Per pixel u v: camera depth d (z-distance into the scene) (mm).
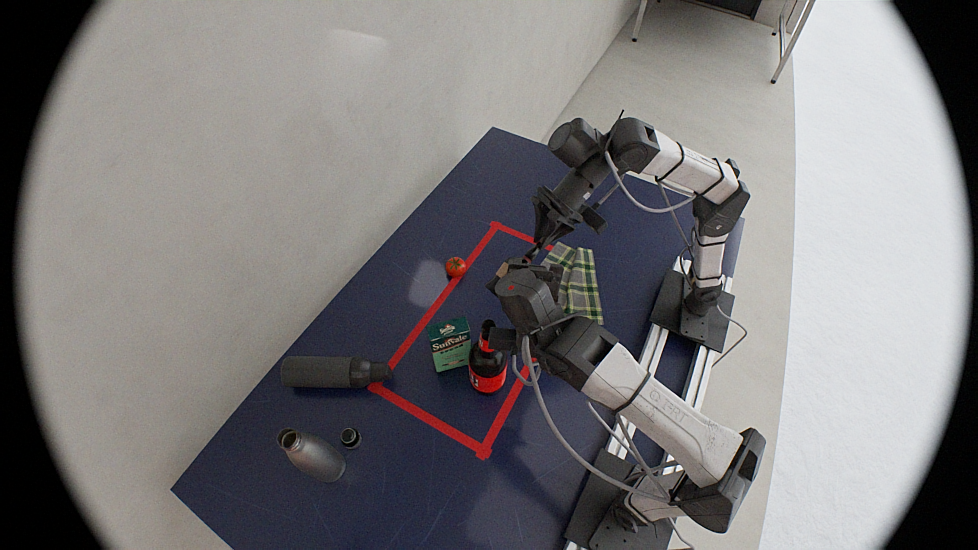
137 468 811
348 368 947
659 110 3110
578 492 867
